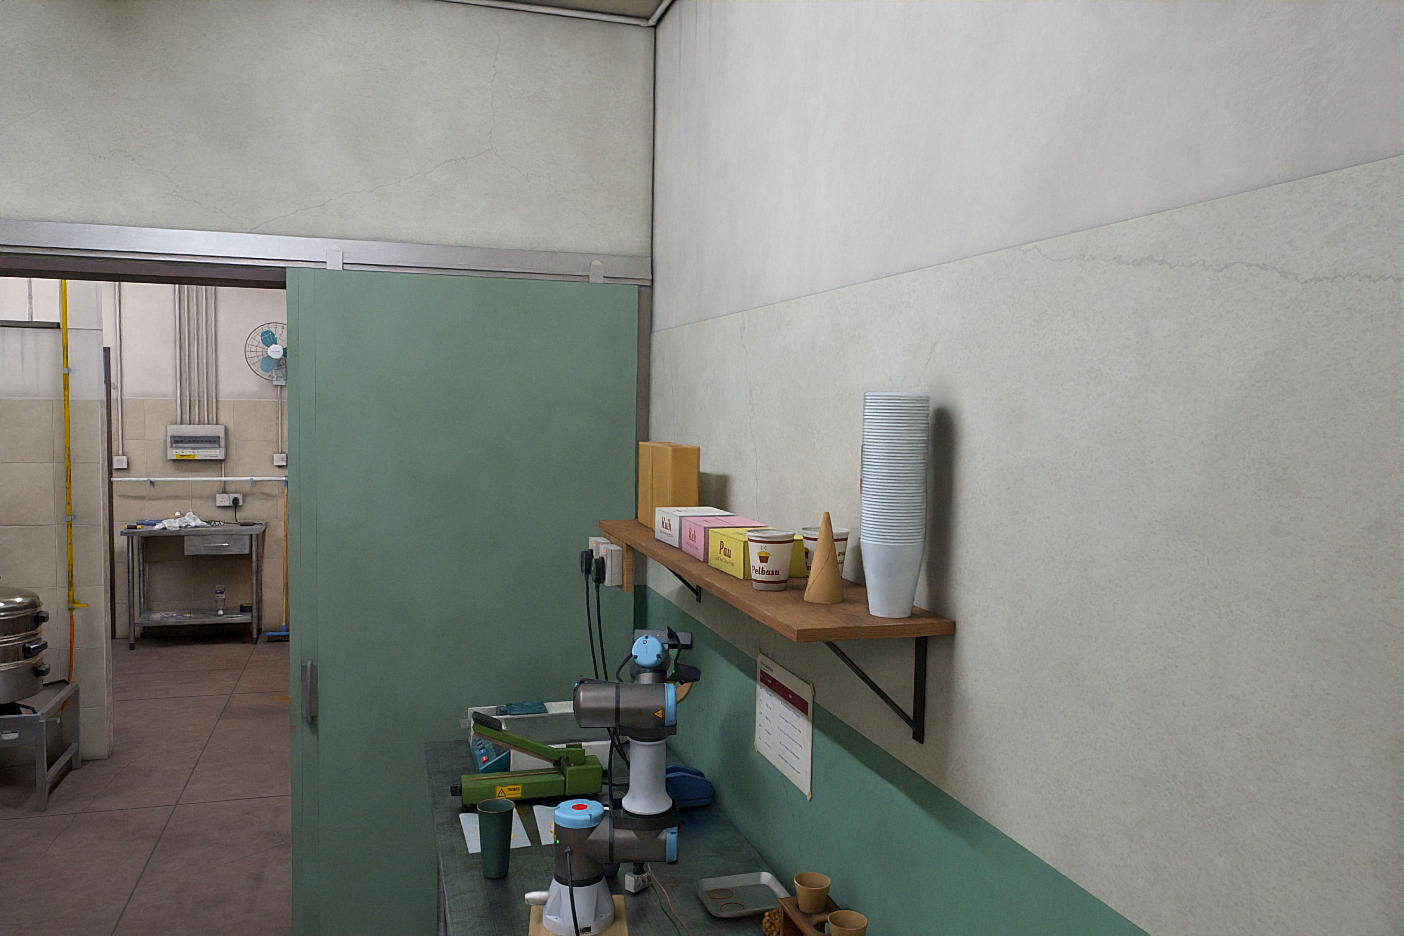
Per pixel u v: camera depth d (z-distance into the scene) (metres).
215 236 2.724
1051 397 1.251
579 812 1.843
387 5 2.821
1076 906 1.208
